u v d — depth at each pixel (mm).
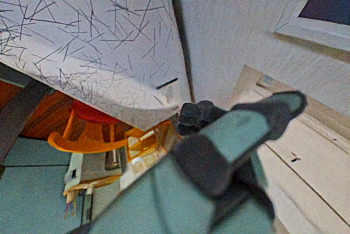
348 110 123
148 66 392
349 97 117
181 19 368
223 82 354
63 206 1002
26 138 1011
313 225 545
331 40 98
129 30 279
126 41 296
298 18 113
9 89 681
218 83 387
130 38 295
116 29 265
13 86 681
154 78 449
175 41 359
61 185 1079
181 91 611
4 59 208
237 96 397
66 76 295
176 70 468
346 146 617
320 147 676
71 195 1037
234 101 431
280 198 591
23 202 788
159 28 307
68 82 310
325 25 97
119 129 1712
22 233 702
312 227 494
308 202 595
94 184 1256
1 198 699
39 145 1083
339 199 539
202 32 306
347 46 90
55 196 989
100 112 736
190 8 292
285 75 172
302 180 651
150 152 1471
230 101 407
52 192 985
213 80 409
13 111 391
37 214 822
